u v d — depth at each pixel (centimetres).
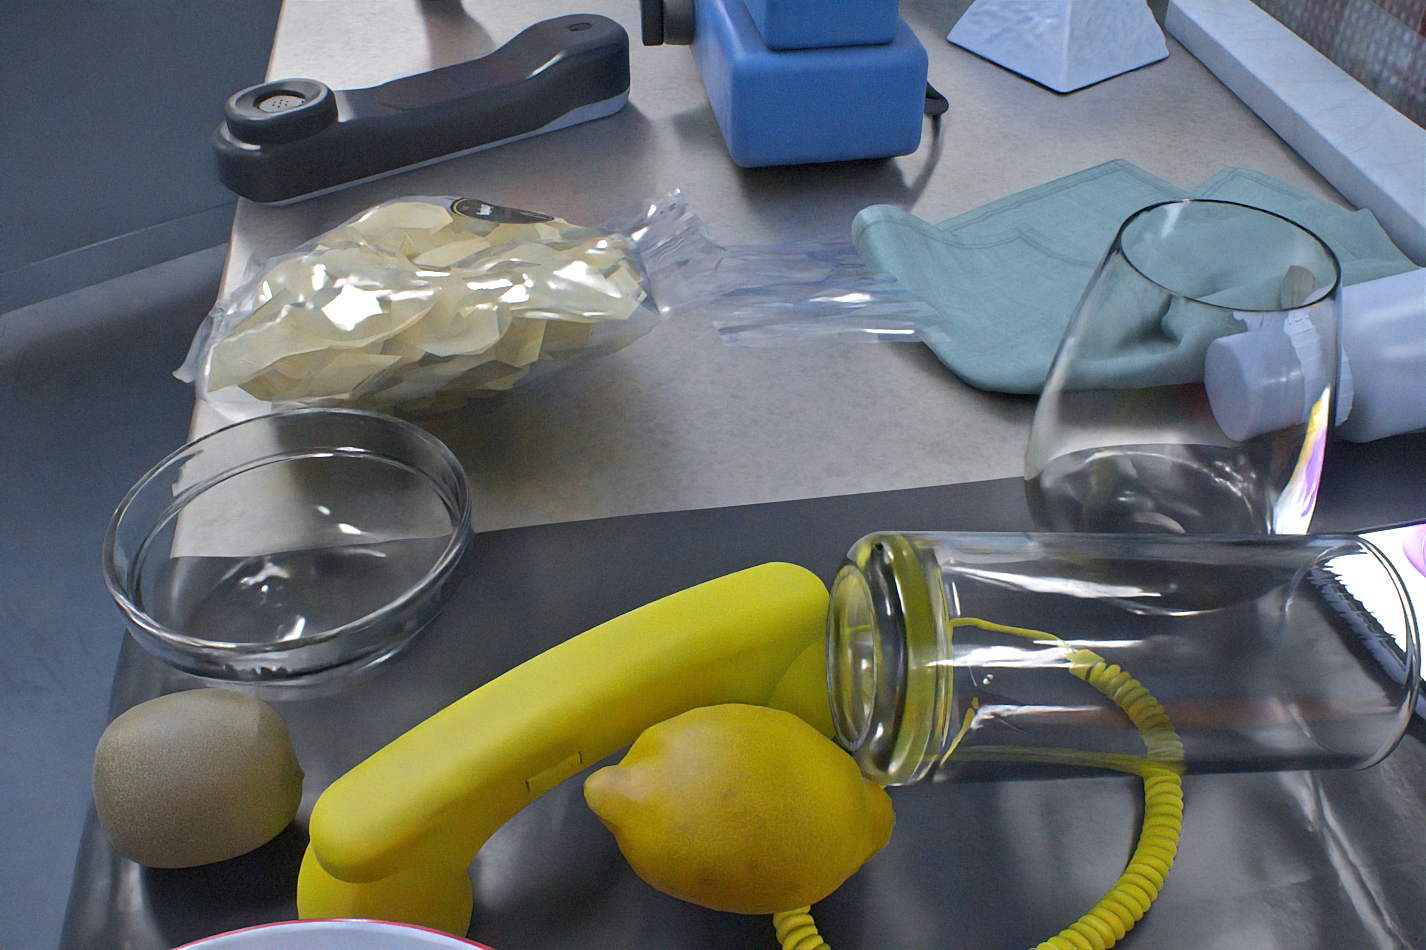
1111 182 63.3
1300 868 34.8
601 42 66.3
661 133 67.1
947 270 56.1
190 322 215.9
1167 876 34.1
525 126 66.1
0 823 142.7
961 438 48.7
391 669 40.1
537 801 36.4
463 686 39.5
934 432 49.0
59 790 146.1
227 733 32.5
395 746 31.4
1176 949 33.1
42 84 172.6
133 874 34.4
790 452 48.1
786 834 30.1
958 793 36.8
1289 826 35.7
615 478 46.9
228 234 198.6
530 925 33.6
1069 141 66.7
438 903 31.5
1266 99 68.1
